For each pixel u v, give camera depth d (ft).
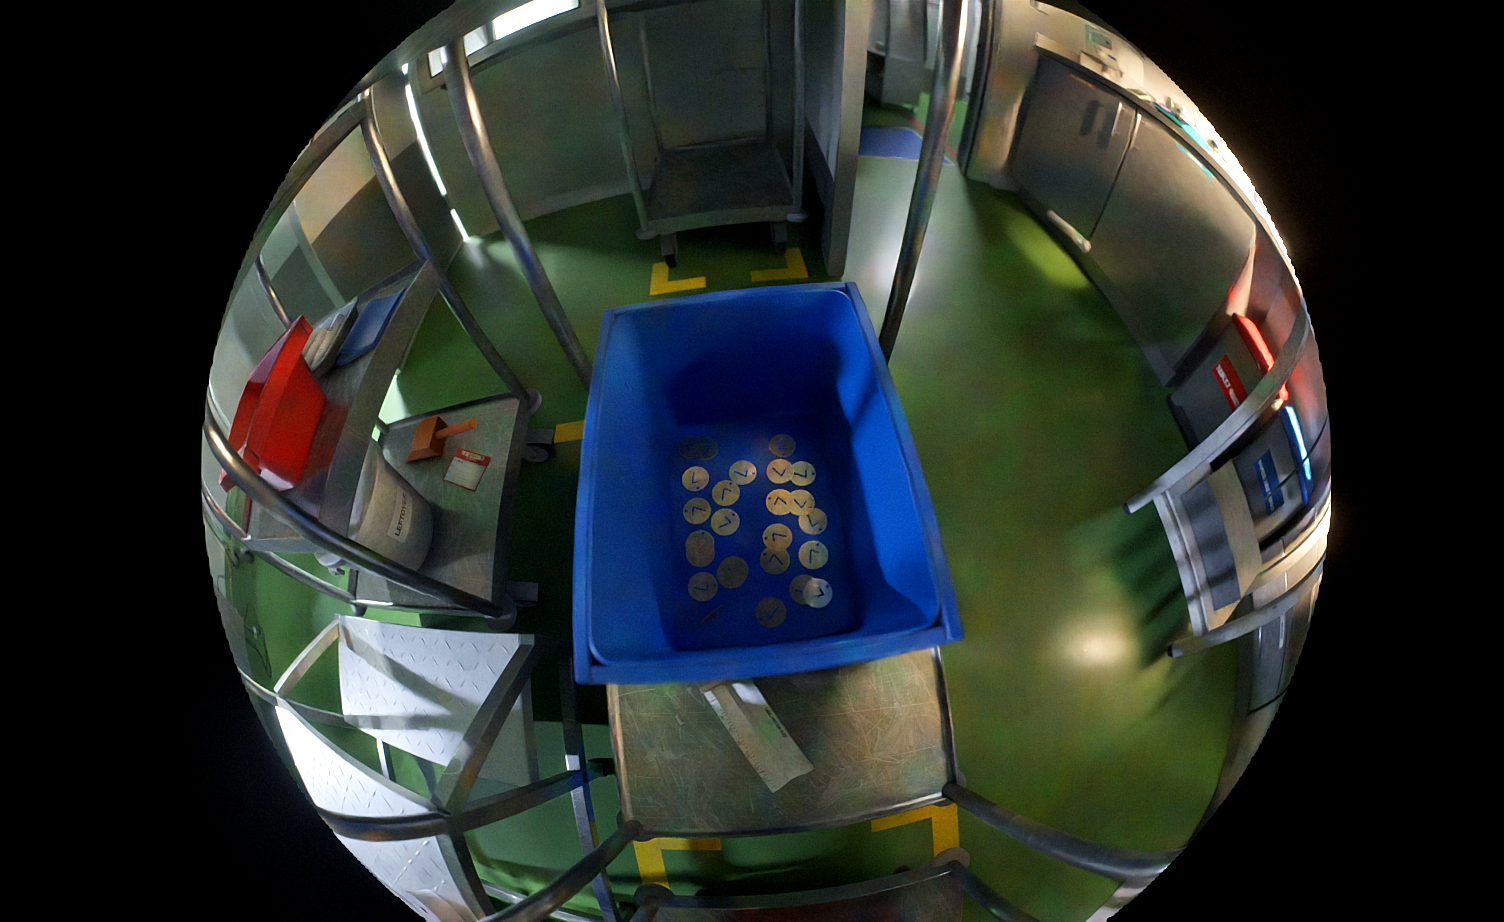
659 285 3.666
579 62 2.855
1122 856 0.300
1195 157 1.146
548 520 2.634
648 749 1.545
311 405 0.958
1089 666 2.043
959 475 2.711
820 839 1.719
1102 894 0.876
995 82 3.273
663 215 3.354
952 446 2.813
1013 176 4.451
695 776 1.491
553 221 4.529
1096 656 2.066
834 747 1.543
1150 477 2.640
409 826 0.475
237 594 1.877
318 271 1.803
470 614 1.810
